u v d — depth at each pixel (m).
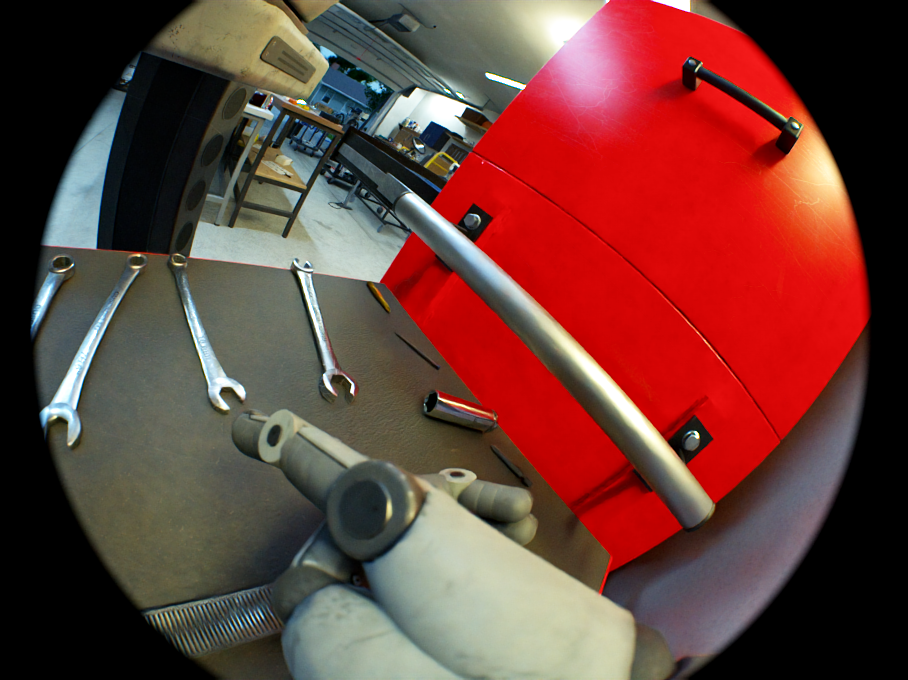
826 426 0.152
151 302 0.140
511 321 0.217
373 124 6.383
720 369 0.205
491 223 0.319
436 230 0.253
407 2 2.247
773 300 0.172
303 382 0.192
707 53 0.167
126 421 0.087
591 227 0.275
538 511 0.228
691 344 0.223
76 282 0.094
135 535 0.058
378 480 0.054
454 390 0.299
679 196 0.223
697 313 0.219
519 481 0.247
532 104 0.303
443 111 6.113
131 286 0.132
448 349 0.366
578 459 0.279
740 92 0.140
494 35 2.314
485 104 4.796
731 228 0.195
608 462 0.262
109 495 0.059
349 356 0.243
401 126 6.749
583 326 0.281
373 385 0.235
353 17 2.762
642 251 0.248
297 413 0.171
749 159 0.171
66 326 0.078
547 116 0.293
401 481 0.053
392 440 0.203
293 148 4.568
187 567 0.066
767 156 0.157
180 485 0.091
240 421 0.089
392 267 0.418
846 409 0.131
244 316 0.196
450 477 0.109
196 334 0.150
